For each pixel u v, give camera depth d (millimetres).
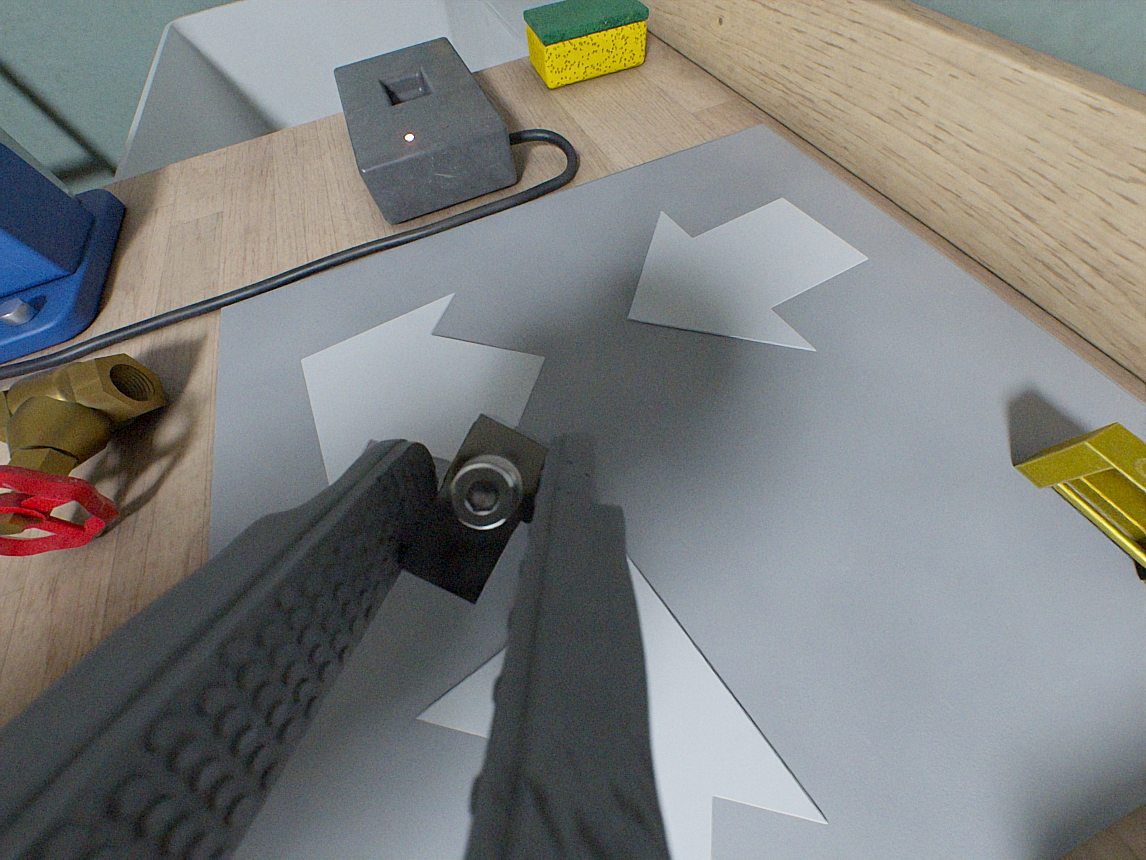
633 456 169
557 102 324
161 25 627
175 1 613
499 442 81
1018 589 133
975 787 111
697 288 209
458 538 82
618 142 288
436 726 130
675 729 123
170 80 534
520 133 271
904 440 161
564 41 310
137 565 169
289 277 243
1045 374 169
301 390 203
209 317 240
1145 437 152
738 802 115
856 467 158
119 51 632
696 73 326
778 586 140
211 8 614
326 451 183
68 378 179
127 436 203
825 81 239
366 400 195
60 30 593
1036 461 143
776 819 112
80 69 631
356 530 69
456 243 247
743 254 217
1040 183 171
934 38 185
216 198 305
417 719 132
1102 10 149
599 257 229
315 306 232
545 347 201
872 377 176
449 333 212
